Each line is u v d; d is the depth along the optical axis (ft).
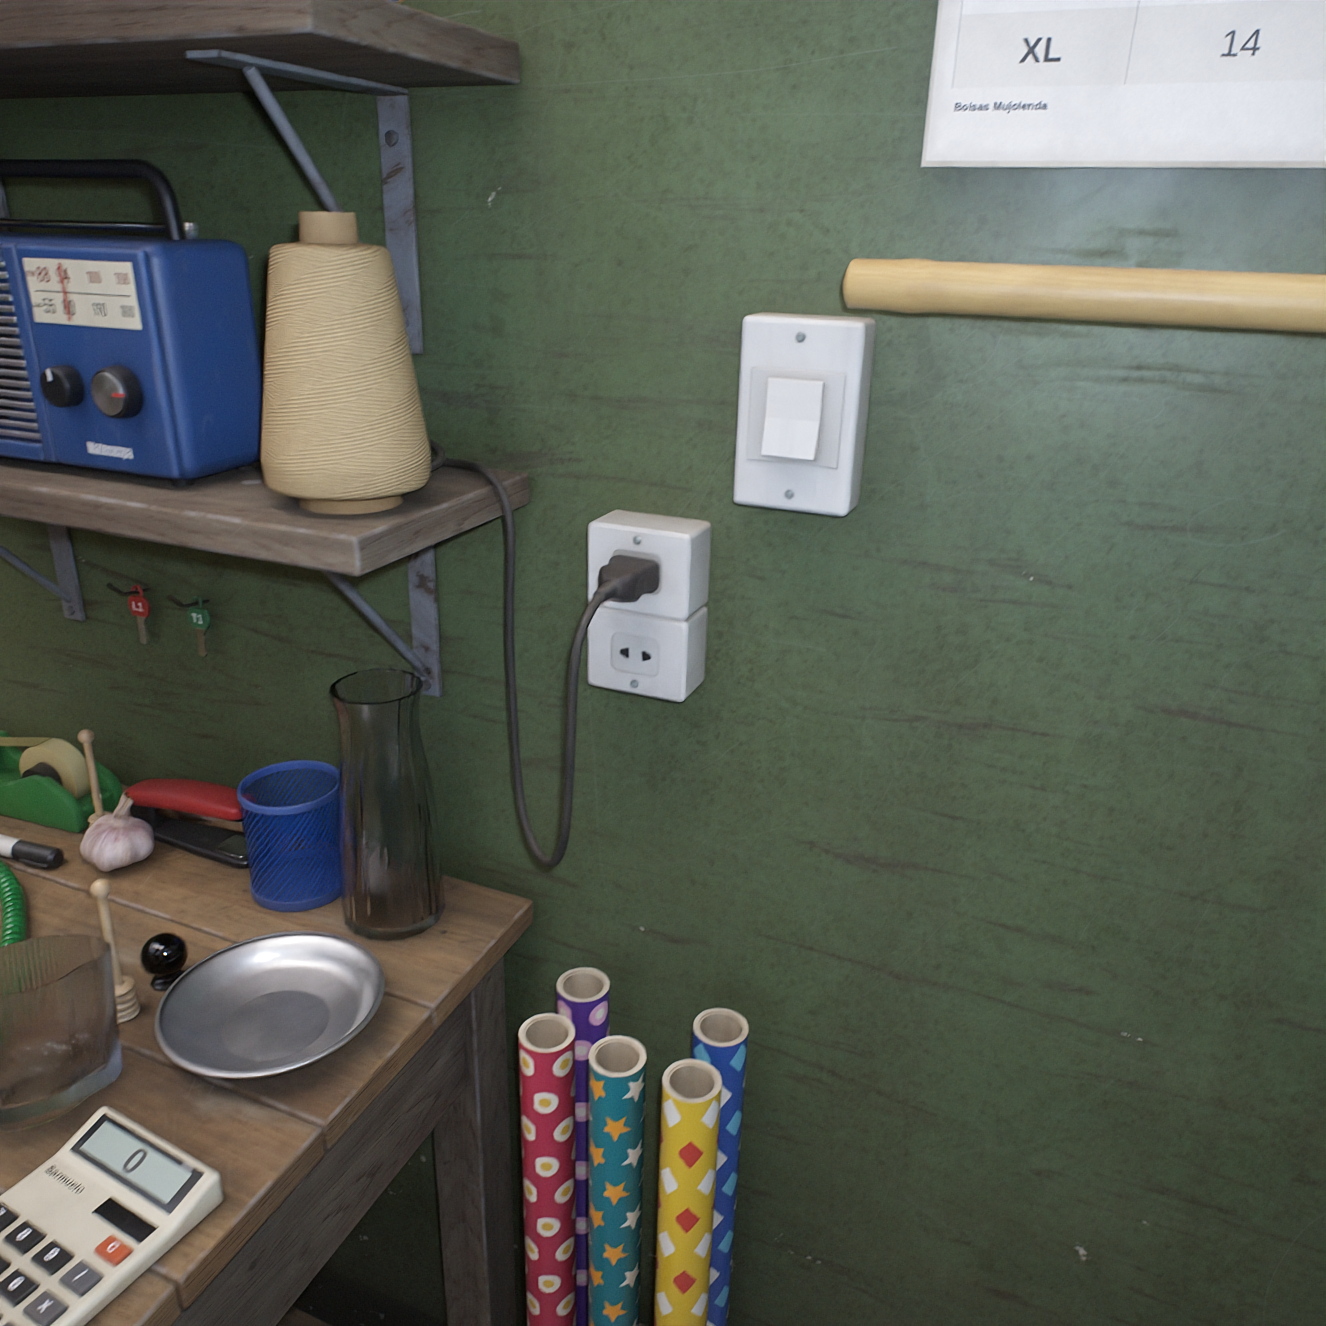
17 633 3.477
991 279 1.780
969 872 2.418
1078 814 2.270
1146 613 2.078
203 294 2.183
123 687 3.360
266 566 2.946
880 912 2.546
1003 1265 2.762
